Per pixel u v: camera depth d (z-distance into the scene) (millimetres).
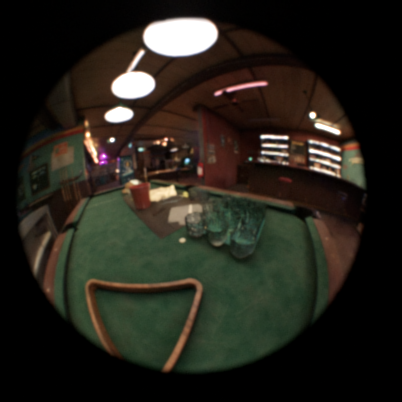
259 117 2525
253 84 976
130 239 385
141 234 423
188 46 153
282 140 3028
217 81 1193
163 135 5231
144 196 656
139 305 140
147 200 684
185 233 430
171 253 324
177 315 129
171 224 496
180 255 315
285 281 144
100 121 1835
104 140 3511
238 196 710
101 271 203
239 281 200
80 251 247
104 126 2220
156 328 90
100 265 225
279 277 165
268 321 65
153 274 239
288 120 1944
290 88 602
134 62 445
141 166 7662
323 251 116
